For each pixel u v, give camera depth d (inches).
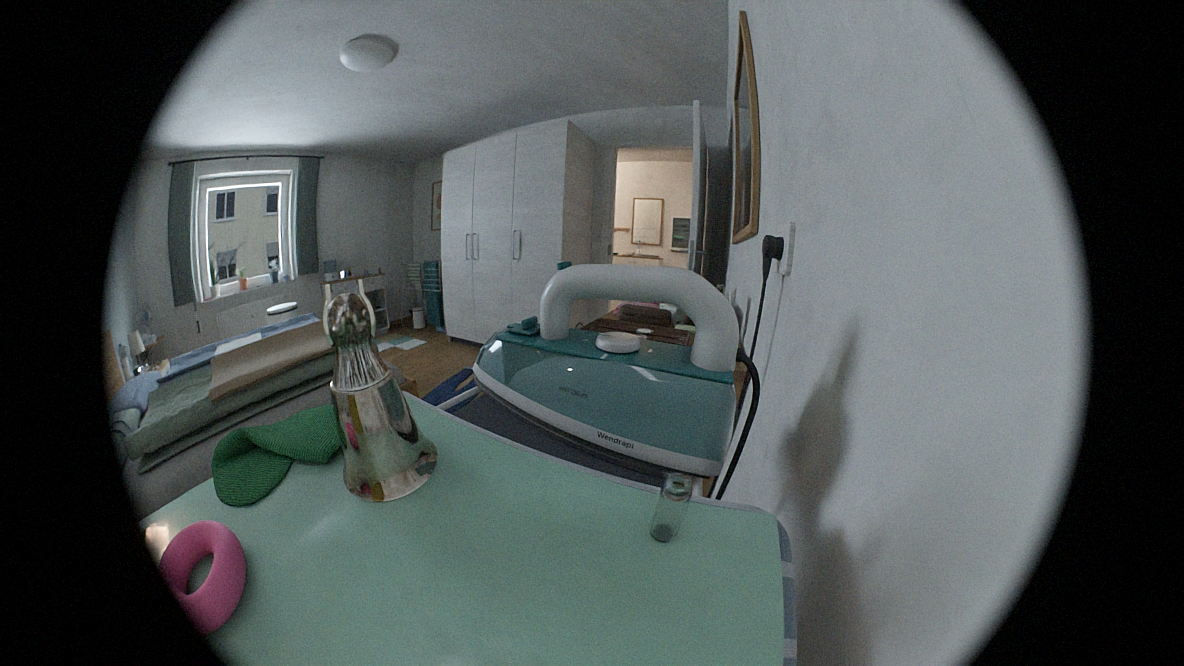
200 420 12.05
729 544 4.57
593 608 3.42
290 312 64.00
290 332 39.20
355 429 4.59
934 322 2.97
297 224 72.64
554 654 2.55
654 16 34.71
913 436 3.13
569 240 87.38
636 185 152.28
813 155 9.16
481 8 29.86
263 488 3.34
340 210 94.56
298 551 2.62
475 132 100.07
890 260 4.55
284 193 66.61
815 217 9.80
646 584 3.88
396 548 3.81
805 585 4.75
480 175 87.50
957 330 2.31
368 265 118.01
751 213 24.19
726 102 67.42
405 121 75.36
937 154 2.13
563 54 51.07
